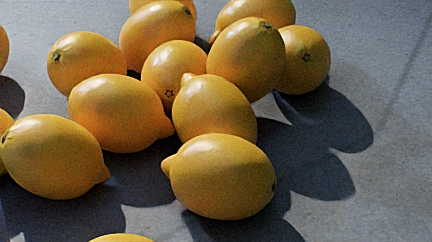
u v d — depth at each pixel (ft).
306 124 2.222
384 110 2.275
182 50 2.169
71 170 1.860
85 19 2.735
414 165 2.068
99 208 1.940
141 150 2.107
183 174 1.827
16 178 1.868
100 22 2.716
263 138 2.170
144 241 1.579
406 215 1.910
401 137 2.168
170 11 2.307
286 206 1.943
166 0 2.353
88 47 2.156
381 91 2.355
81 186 1.896
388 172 2.046
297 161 2.087
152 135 2.062
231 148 1.819
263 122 2.231
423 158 2.091
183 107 2.000
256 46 2.054
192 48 2.198
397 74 2.432
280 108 2.286
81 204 1.952
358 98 2.326
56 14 2.769
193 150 1.834
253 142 2.005
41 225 1.889
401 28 2.670
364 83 2.391
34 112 2.278
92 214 1.922
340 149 2.127
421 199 1.957
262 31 2.063
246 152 1.819
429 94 2.341
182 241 1.846
